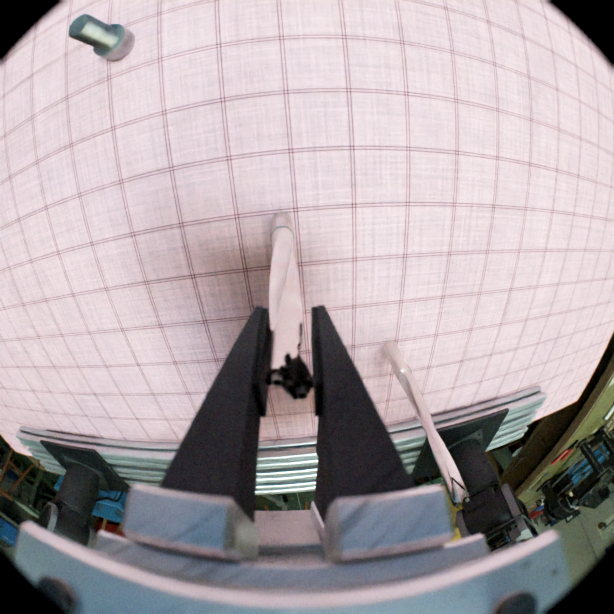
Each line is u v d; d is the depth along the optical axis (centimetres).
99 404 32.3
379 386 33.6
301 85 17.9
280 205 22.6
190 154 19.8
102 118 17.0
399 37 15.9
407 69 17.4
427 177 22.1
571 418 64.5
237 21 14.6
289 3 14.1
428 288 27.5
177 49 15.2
